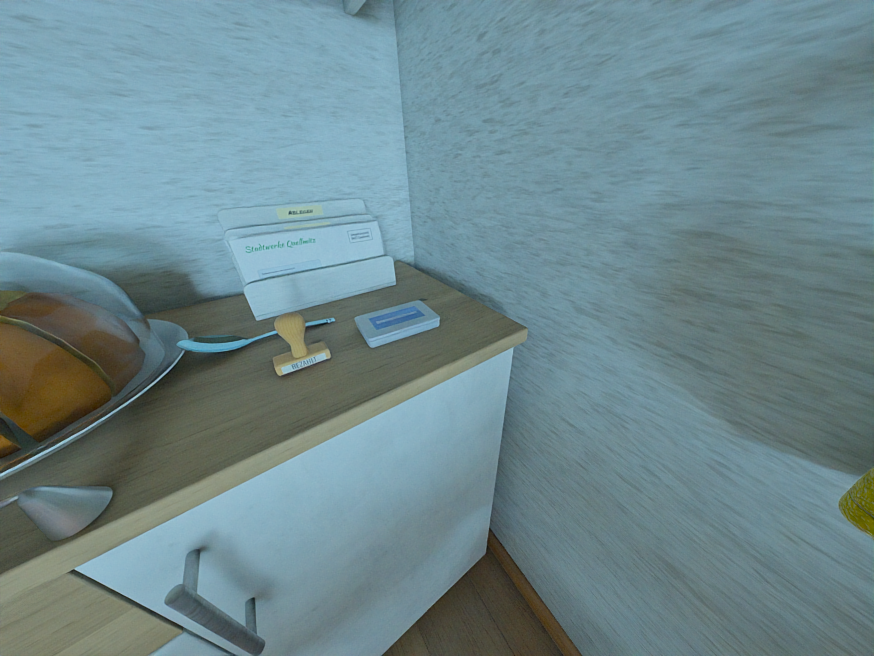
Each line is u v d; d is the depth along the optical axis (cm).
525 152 35.6
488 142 40.0
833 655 26.0
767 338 22.8
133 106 36.7
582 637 61.2
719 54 20.4
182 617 26.1
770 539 27.1
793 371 22.2
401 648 68.9
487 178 42.2
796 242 20.1
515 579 78.3
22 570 16.3
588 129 28.8
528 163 35.7
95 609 21.1
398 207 63.1
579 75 28.0
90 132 35.7
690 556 34.4
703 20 20.5
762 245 21.5
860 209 17.7
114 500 19.3
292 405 26.5
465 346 34.4
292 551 31.2
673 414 30.7
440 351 33.6
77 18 32.1
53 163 35.1
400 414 32.1
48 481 20.6
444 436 39.7
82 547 17.6
